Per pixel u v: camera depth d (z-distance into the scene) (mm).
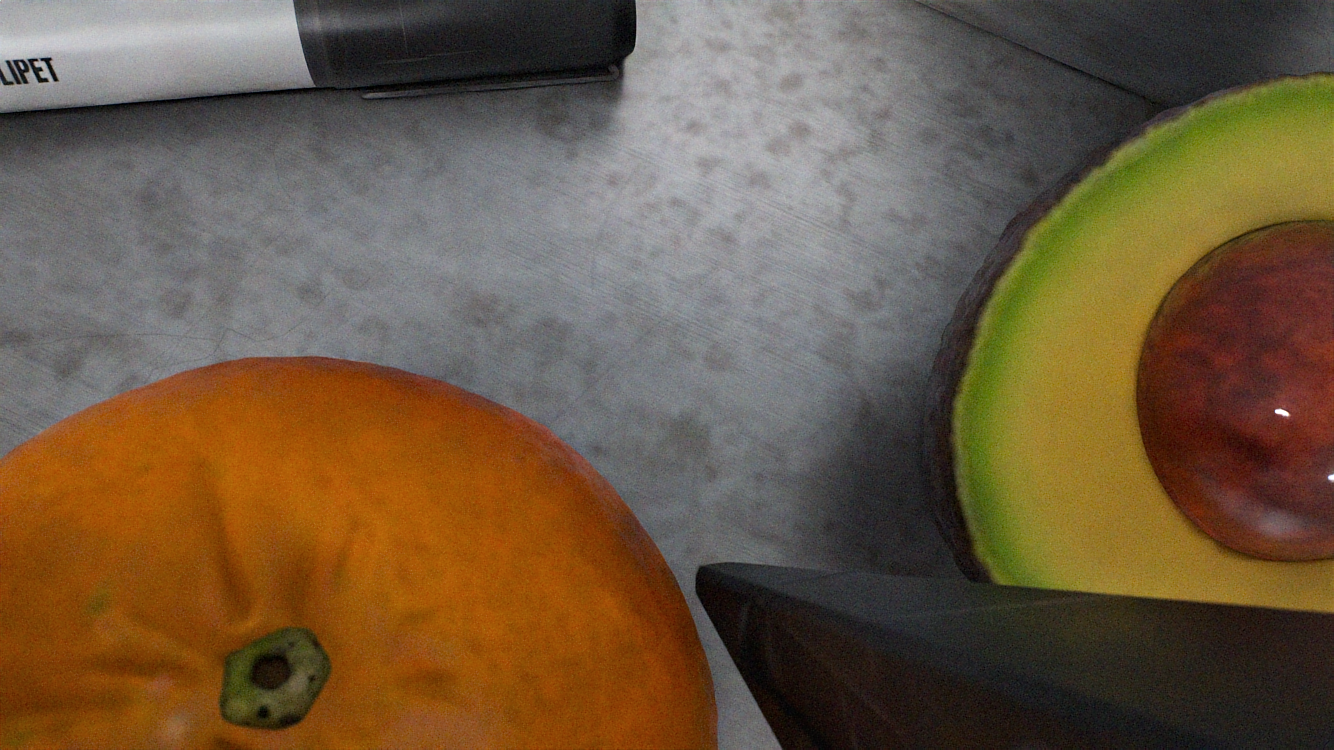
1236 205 98
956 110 152
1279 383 85
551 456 78
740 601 79
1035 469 94
